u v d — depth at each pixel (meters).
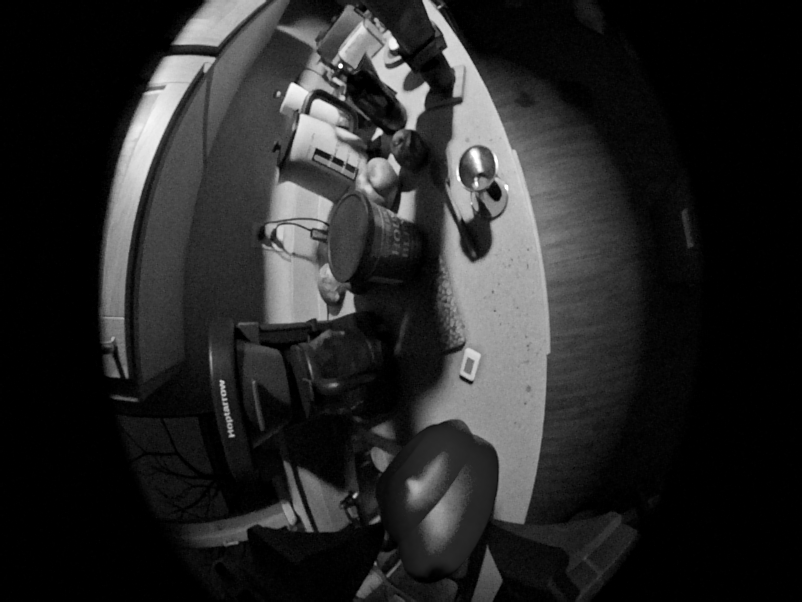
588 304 0.657
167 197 0.097
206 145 0.218
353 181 0.372
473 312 0.261
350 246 0.226
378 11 0.076
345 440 0.476
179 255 0.190
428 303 0.311
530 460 0.185
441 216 0.294
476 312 0.257
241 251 0.388
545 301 0.327
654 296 0.295
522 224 0.211
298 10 0.388
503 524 0.052
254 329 0.238
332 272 0.252
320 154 0.298
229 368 0.139
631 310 0.440
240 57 0.168
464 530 0.055
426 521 0.061
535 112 0.760
